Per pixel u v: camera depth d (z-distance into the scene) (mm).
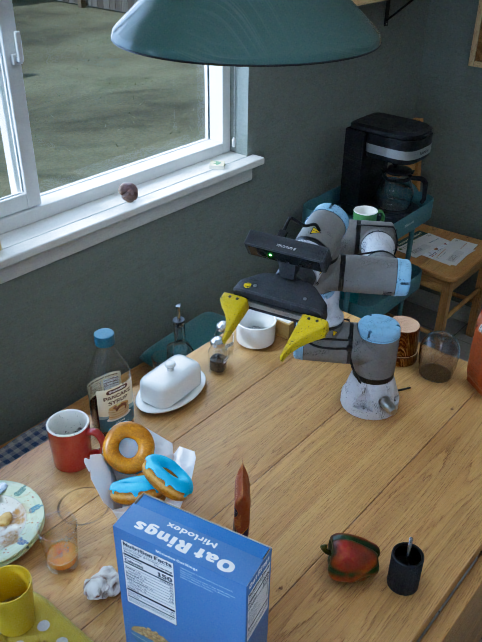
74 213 1890
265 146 2357
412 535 1279
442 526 1298
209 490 1364
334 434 1507
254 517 1308
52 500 1336
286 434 1505
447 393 1634
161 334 2285
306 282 1050
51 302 1883
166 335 2306
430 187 3178
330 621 1128
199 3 802
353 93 2655
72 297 1934
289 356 1749
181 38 792
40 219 1850
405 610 1147
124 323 2131
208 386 1641
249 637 909
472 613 1272
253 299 1057
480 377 1595
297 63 784
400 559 1181
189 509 1322
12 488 1323
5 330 1799
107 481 1276
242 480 1115
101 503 1331
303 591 1175
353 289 1188
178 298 2287
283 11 795
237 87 2213
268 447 1469
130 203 1953
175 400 1563
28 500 1299
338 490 1370
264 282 1058
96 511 1314
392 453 1460
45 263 1806
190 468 1276
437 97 2990
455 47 2858
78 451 1375
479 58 2805
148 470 1192
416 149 2367
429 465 1432
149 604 966
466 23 2793
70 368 2023
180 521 928
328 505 1336
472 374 1625
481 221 3085
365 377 1519
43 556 1226
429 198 2591
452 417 1562
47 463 1419
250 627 901
